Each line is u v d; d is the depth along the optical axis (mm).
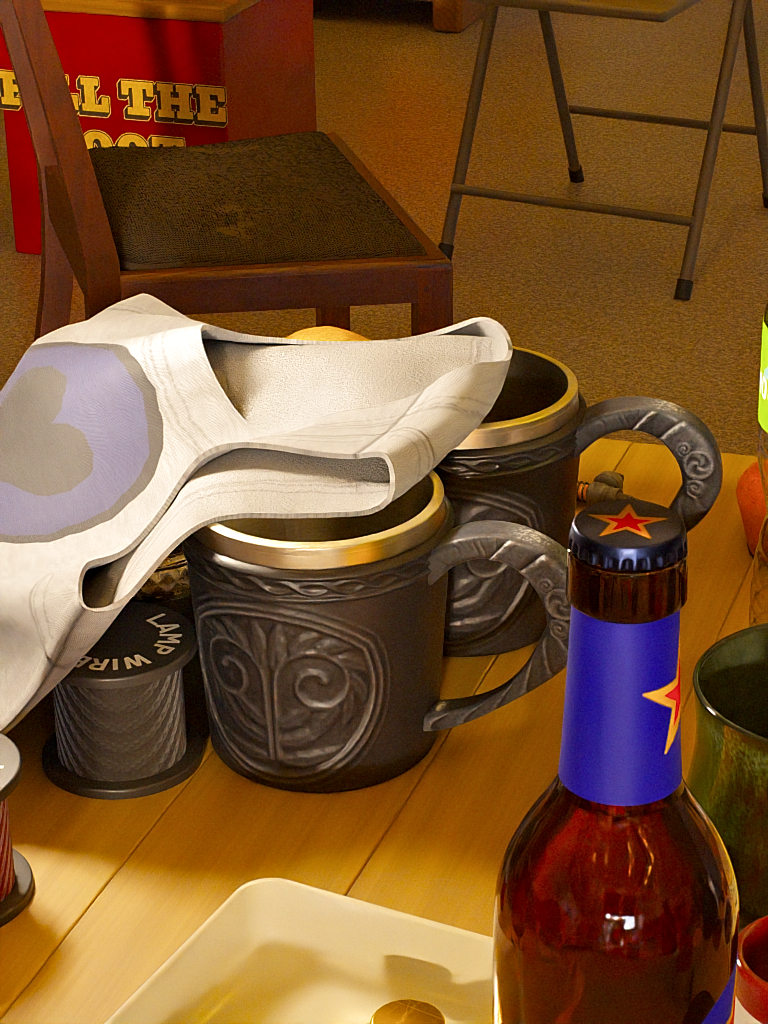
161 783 868
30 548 925
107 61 3832
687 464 937
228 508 841
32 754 894
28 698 833
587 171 4397
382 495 859
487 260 3965
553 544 832
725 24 5369
